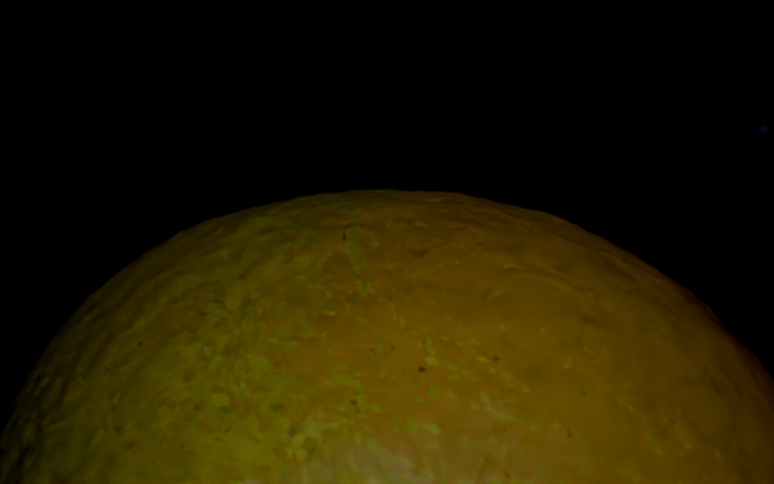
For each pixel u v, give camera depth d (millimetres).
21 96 234
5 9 224
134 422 84
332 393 82
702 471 85
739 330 1527
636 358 89
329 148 253
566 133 262
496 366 84
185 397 84
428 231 95
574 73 254
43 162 242
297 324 86
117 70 235
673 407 87
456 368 84
